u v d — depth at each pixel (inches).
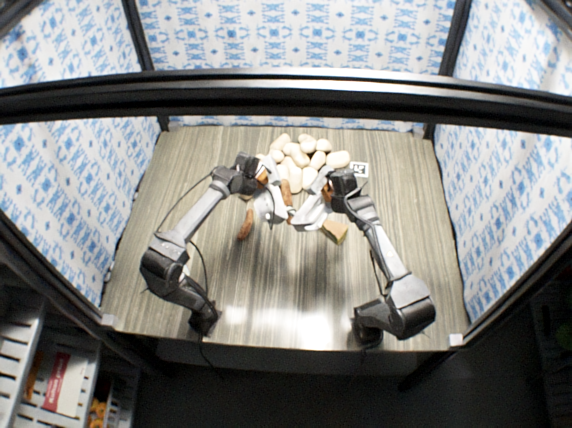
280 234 53.17
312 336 44.40
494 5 37.32
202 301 39.72
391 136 64.49
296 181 55.51
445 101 14.83
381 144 63.34
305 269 49.84
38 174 34.33
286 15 49.92
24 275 34.58
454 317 44.93
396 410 65.59
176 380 70.11
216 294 47.94
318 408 66.66
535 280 27.39
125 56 51.01
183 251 31.94
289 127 66.27
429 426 63.11
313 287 48.27
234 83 15.32
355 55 54.20
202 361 63.97
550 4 24.12
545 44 27.81
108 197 49.32
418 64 54.00
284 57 55.47
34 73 31.82
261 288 48.35
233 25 51.22
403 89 14.89
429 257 50.27
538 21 28.55
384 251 32.05
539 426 60.12
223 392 68.80
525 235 32.42
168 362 72.33
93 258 46.38
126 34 50.05
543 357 61.80
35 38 30.75
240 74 15.76
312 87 15.00
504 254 36.38
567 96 15.04
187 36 53.24
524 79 32.41
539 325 65.85
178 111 16.29
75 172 41.56
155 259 31.56
